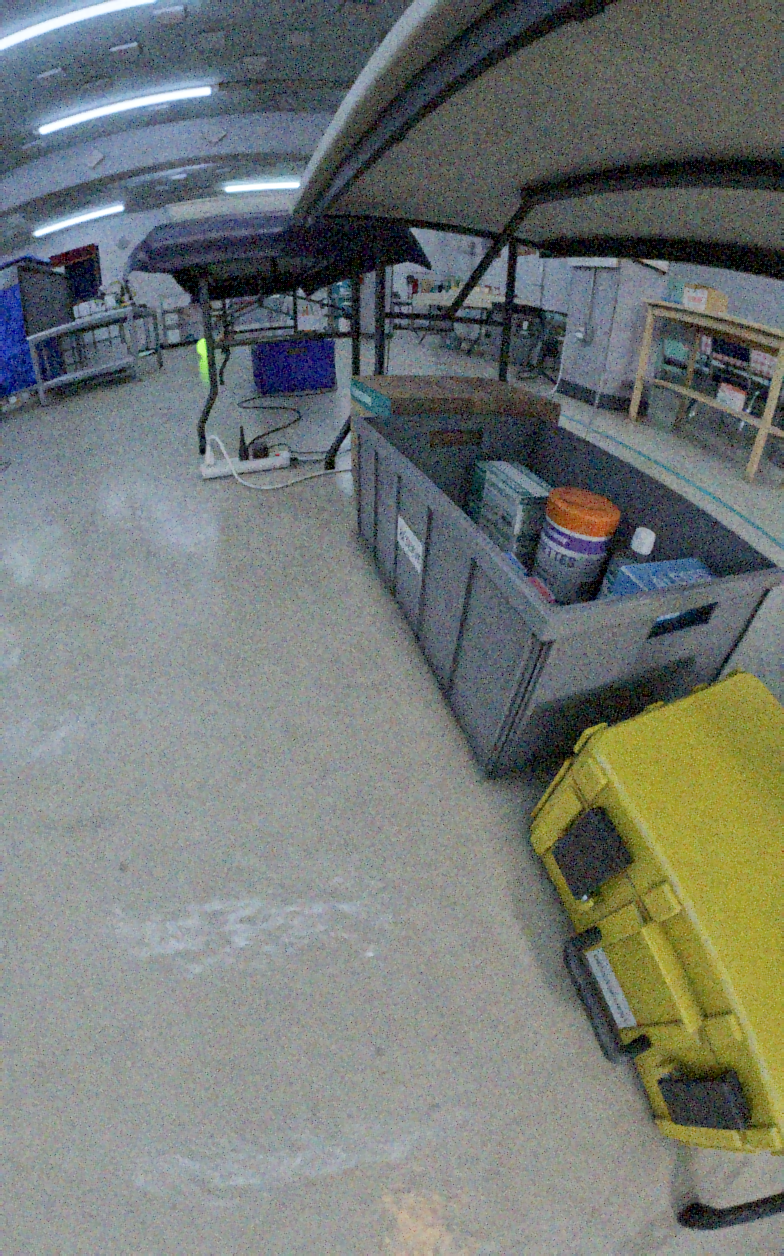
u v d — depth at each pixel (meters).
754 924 0.163
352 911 0.338
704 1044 0.139
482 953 0.304
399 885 0.357
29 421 2.555
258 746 0.473
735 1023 0.121
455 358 3.725
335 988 0.284
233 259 0.835
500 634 0.366
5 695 0.510
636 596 0.304
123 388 3.059
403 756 0.465
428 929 0.324
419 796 0.428
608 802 0.265
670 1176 0.094
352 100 0.234
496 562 0.338
